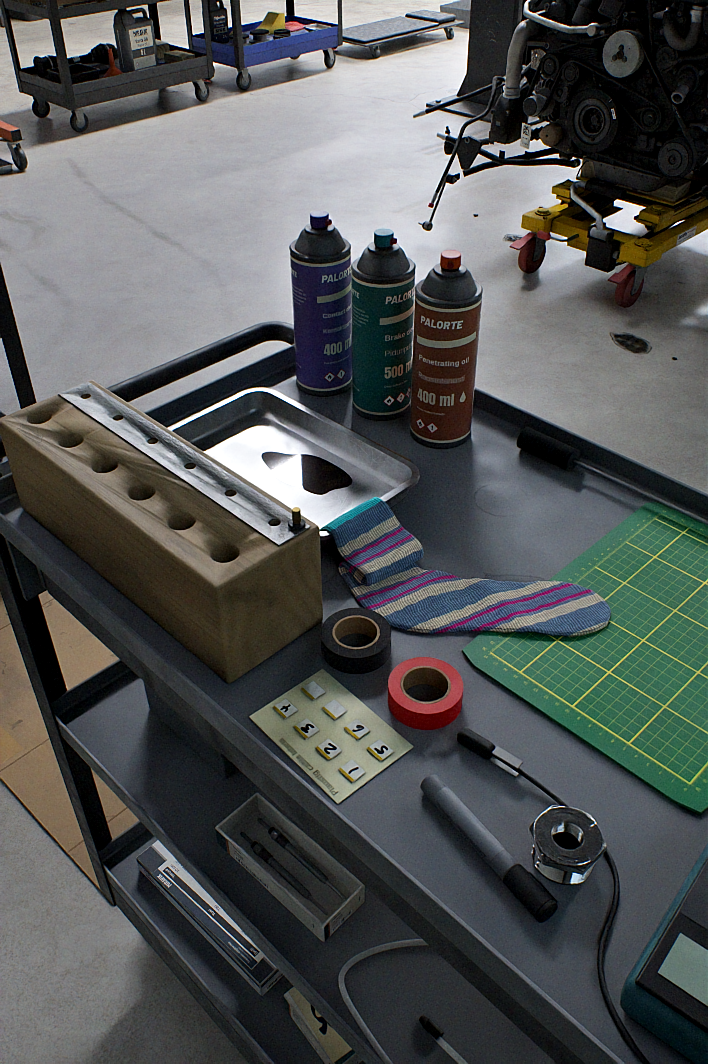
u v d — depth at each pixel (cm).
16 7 455.6
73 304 321.3
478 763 68.2
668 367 281.6
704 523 87.6
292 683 74.5
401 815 64.9
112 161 440.6
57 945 144.8
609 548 86.3
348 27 665.8
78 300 323.7
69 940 145.4
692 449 247.5
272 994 118.7
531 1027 60.4
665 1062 52.3
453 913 56.8
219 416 101.1
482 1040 83.7
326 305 101.5
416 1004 86.2
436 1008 85.9
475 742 68.2
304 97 523.1
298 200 396.6
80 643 194.6
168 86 494.1
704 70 272.3
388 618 79.4
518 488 94.3
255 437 100.4
